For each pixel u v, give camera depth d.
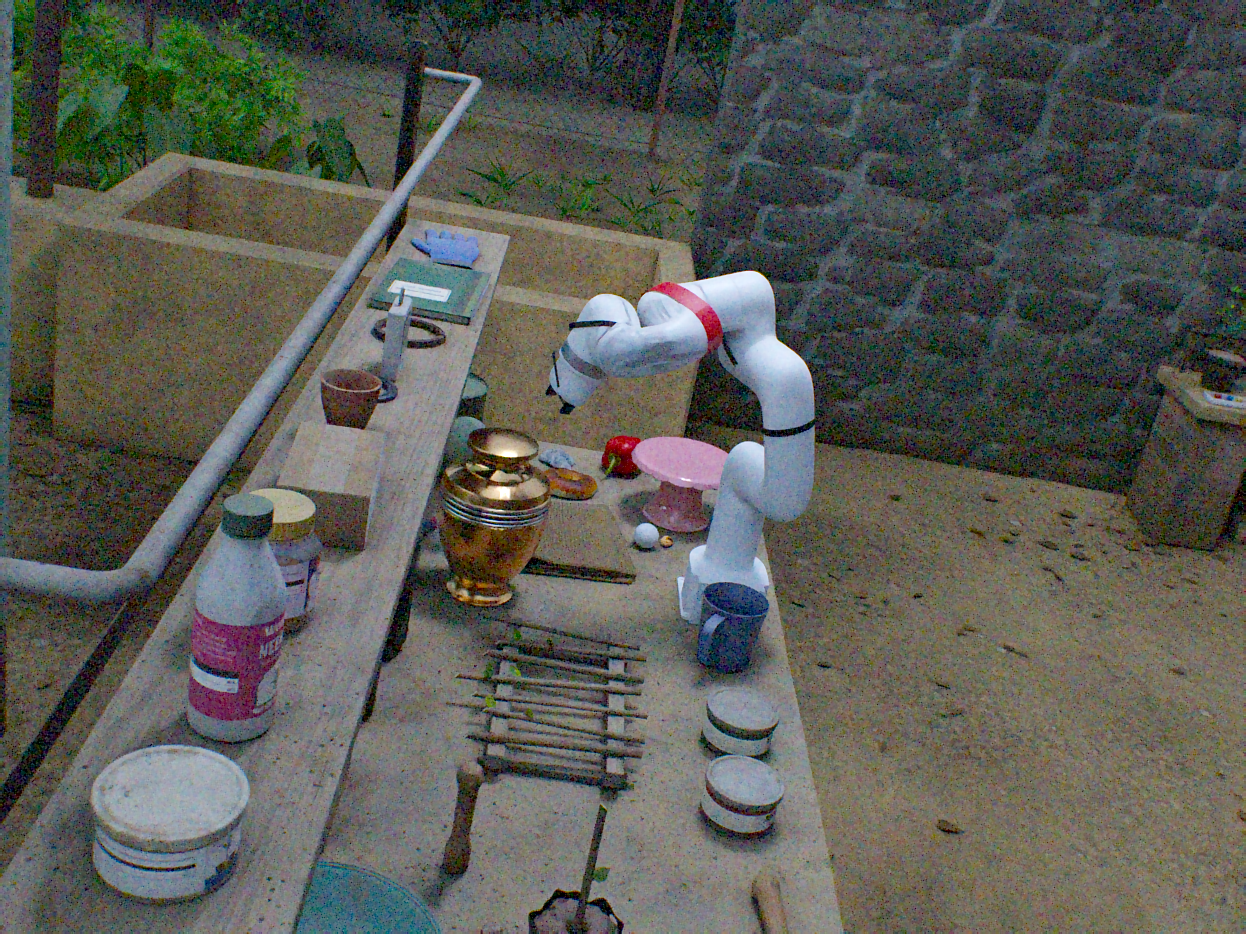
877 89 4.699
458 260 2.291
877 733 3.441
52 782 2.742
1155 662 4.064
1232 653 4.208
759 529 2.148
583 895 1.246
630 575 2.243
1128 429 5.169
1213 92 4.684
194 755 0.944
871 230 4.890
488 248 2.437
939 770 3.343
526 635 2.034
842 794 3.177
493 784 1.699
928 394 5.134
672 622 2.147
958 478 5.134
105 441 4.116
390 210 1.482
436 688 1.867
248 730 1.046
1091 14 4.587
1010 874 3.024
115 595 0.712
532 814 1.660
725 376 5.094
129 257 3.895
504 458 1.986
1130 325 5.002
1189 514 4.857
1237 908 3.054
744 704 1.867
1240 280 4.939
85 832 0.933
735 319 1.951
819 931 1.562
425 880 1.524
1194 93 4.686
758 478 2.053
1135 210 4.841
